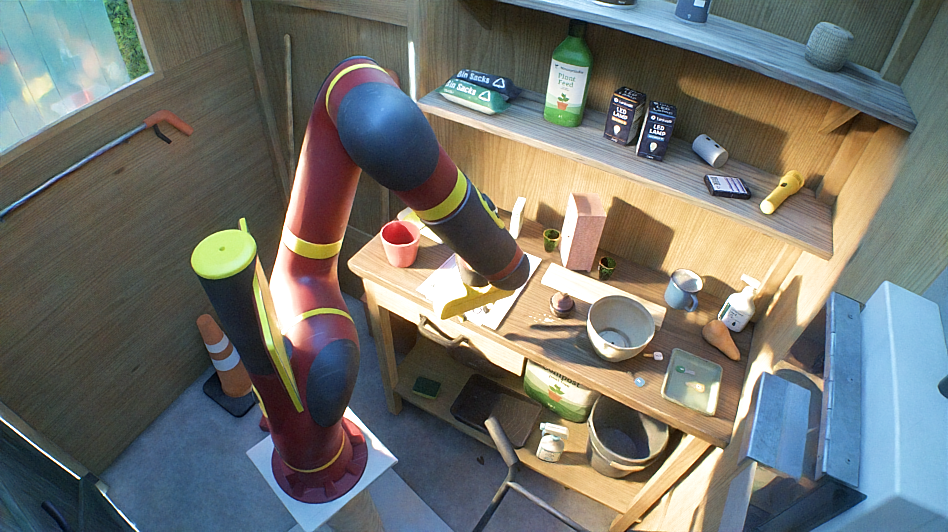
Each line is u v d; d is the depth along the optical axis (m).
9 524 0.637
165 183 1.565
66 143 1.192
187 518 1.635
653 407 1.091
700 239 1.261
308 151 0.723
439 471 1.857
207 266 0.539
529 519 1.743
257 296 0.579
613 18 0.811
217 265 0.541
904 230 0.593
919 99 0.659
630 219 1.339
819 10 0.791
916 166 0.611
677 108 1.075
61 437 1.488
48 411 1.412
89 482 1.520
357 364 0.794
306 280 0.830
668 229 1.295
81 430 1.564
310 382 0.747
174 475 1.744
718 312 1.303
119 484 1.686
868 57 0.791
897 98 0.706
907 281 0.539
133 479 1.709
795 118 0.945
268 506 1.706
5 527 0.612
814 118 0.922
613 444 1.732
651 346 1.213
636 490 1.620
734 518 0.757
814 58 0.745
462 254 0.769
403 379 1.890
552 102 1.082
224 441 1.868
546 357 1.176
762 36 0.837
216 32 1.492
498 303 1.281
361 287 2.339
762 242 1.167
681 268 1.351
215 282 0.544
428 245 1.425
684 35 0.777
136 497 1.661
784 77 0.723
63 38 1.878
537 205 1.479
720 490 0.941
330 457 0.896
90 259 1.401
